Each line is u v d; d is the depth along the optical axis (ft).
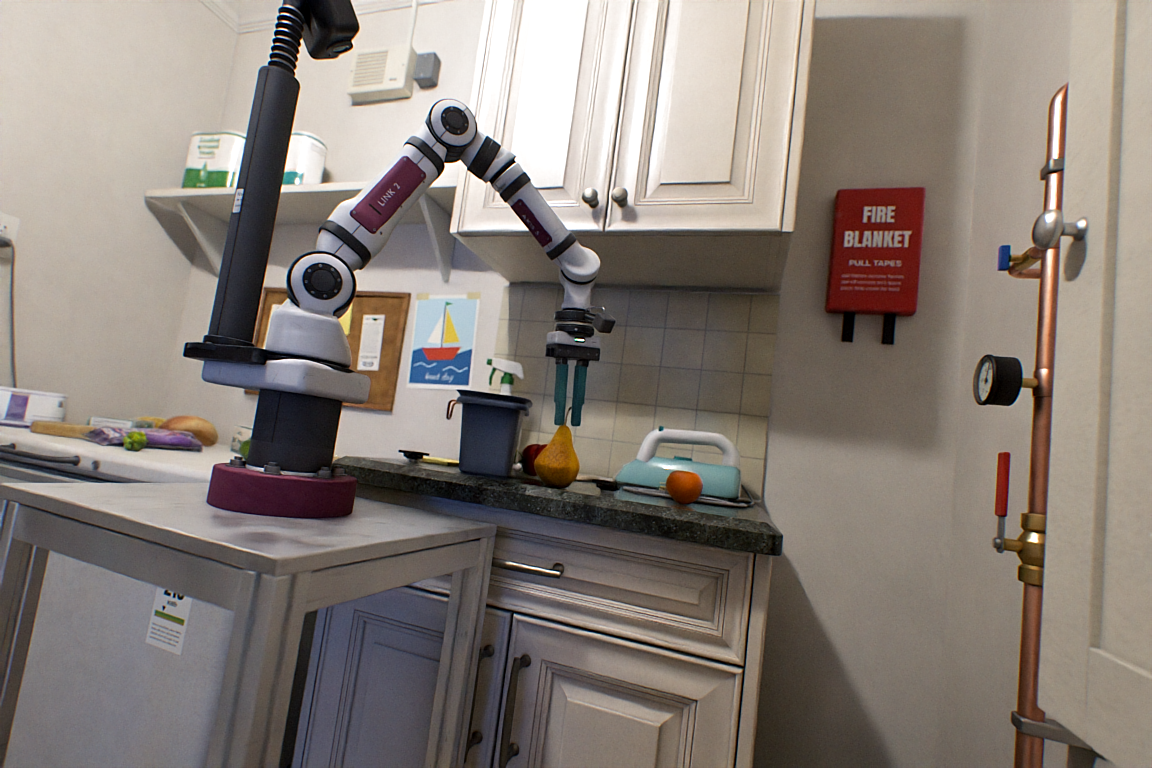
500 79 4.137
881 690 3.853
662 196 3.658
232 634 1.515
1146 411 1.308
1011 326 3.256
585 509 2.638
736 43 3.600
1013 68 3.592
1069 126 1.724
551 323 4.964
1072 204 1.663
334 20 2.516
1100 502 1.419
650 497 3.158
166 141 6.128
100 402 5.753
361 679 3.047
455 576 2.561
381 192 2.467
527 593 2.782
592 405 4.745
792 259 4.412
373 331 5.556
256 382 2.227
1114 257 1.476
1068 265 1.651
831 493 4.109
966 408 3.794
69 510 1.852
